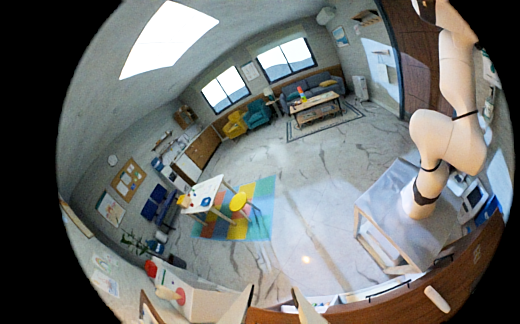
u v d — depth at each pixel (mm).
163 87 1867
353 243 858
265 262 1029
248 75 3228
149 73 994
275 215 1420
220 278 986
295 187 1606
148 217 1696
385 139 1463
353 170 1395
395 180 464
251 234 1336
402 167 482
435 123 153
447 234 166
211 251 1323
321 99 2251
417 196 276
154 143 2419
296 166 1882
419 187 266
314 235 1070
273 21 1861
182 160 2836
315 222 1165
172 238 1815
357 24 1162
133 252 960
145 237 1448
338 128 2116
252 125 3565
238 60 2894
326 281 711
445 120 129
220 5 662
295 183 1654
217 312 428
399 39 681
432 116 159
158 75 1282
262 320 222
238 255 1178
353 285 594
